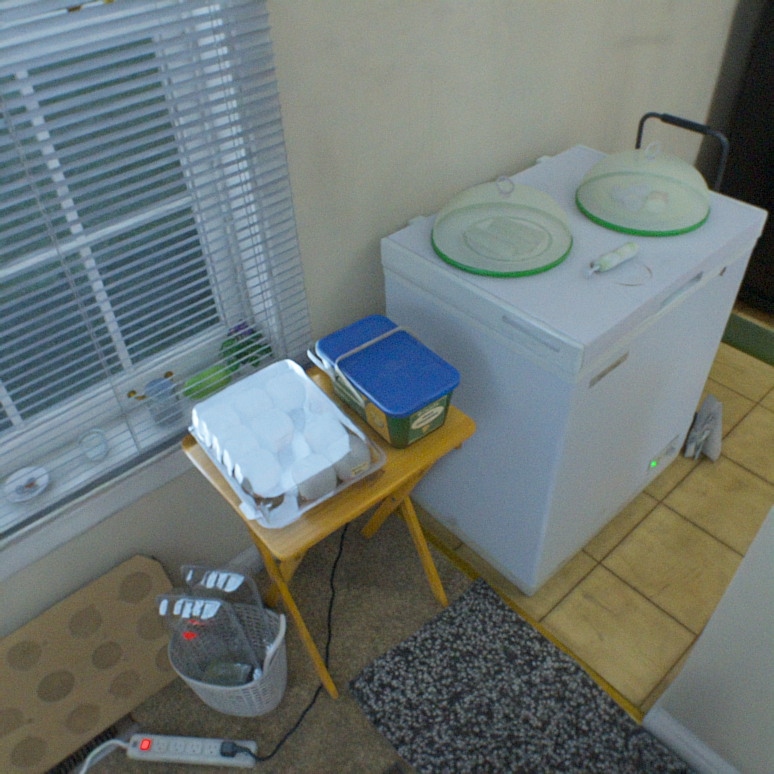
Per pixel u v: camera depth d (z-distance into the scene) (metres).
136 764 1.531
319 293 1.554
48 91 0.939
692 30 2.079
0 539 1.241
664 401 1.743
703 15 2.080
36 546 1.342
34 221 1.014
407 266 1.504
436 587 1.774
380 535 1.980
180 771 1.518
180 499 1.576
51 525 1.346
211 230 1.238
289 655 1.718
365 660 1.702
